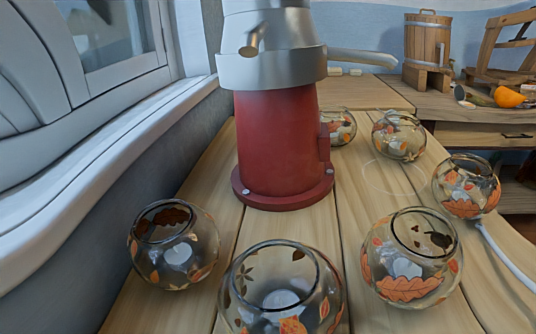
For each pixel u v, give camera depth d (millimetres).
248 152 372
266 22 260
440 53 774
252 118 340
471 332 181
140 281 279
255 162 371
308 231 340
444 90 886
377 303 232
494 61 1084
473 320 189
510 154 1377
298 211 377
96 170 238
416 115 752
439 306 210
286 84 292
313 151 374
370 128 615
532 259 234
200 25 604
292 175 371
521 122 690
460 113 717
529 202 1017
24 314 170
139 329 219
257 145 356
